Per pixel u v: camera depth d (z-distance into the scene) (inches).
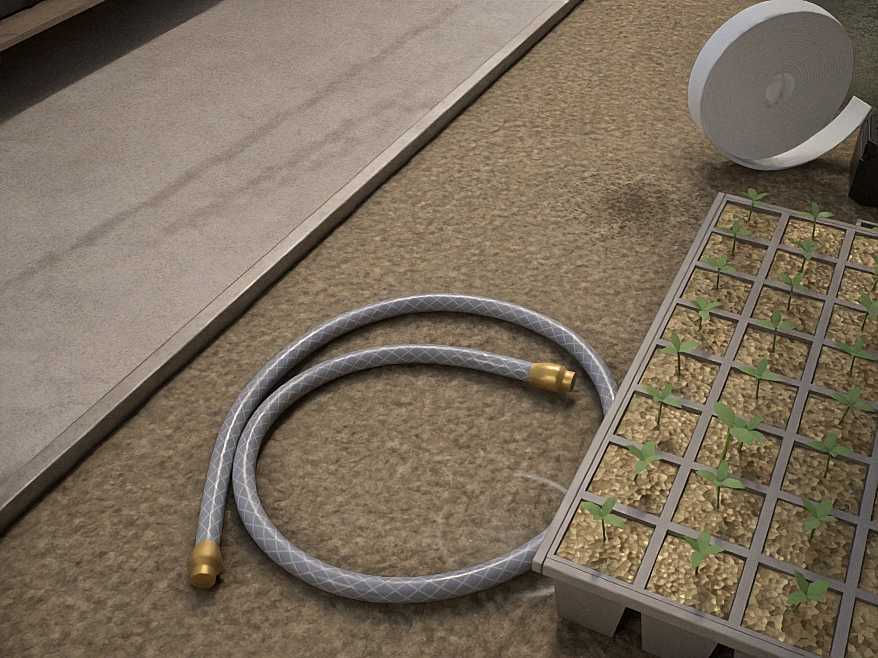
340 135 96.41
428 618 19.19
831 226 26.17
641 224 29.66
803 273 23.18
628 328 25.94
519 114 34.77
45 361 71.02
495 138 33.50
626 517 18.69
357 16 118.21
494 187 31.13
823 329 22.88
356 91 103.50
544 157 32.59
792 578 17.65
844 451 19.06
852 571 17.73
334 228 29.31
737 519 18.61
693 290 24.01
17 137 95.27
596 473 19.52
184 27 115.14
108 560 20.13
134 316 75.00
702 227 25.97
